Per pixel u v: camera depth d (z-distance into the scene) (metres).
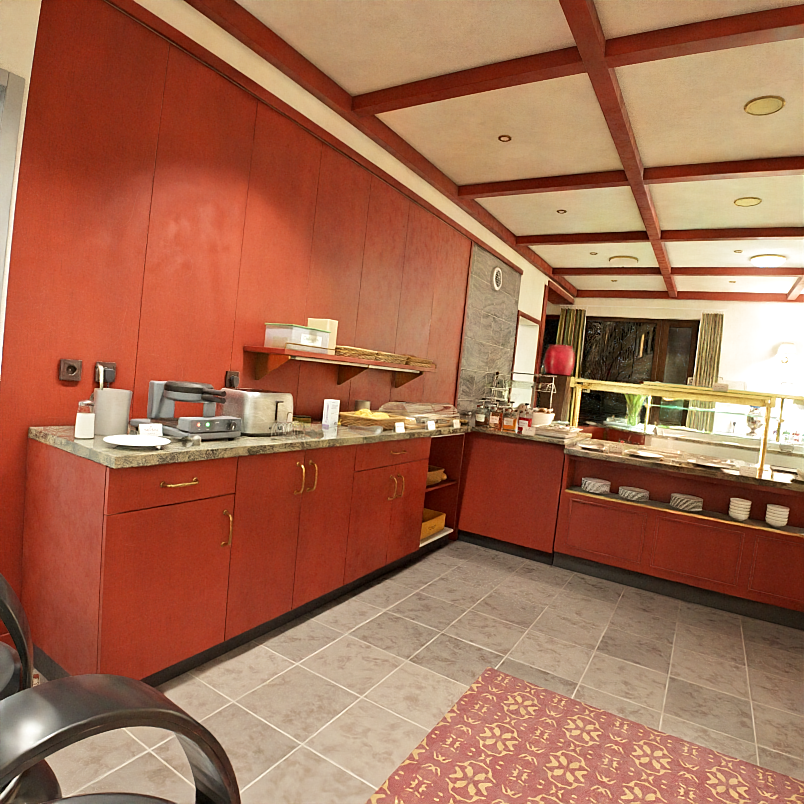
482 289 5.189
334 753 1.588
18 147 1.692
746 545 2.924
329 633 2.345
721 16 2.035
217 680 1.895
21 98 1.667
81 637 1.615
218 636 1.965
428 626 2.512
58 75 1.765
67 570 1.663
